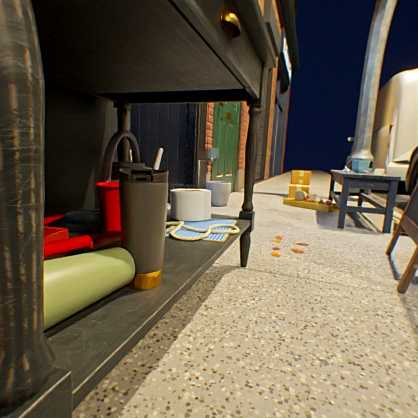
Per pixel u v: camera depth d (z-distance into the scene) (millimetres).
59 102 1067
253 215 1154
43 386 250
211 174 3021
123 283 469
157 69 763
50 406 250
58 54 681
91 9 464
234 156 3912
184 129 2640
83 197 1227
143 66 743
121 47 619
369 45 3377
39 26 540
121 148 1297
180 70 762
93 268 414
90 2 444
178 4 438
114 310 435
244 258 1183
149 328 418
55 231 709
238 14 701
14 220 212
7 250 213
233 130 3737
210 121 2863
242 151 4374
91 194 1270
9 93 195
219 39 588
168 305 472
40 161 222
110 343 358
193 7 458
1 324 225
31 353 237
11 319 224
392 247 1440
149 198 473
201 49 610
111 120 1368
